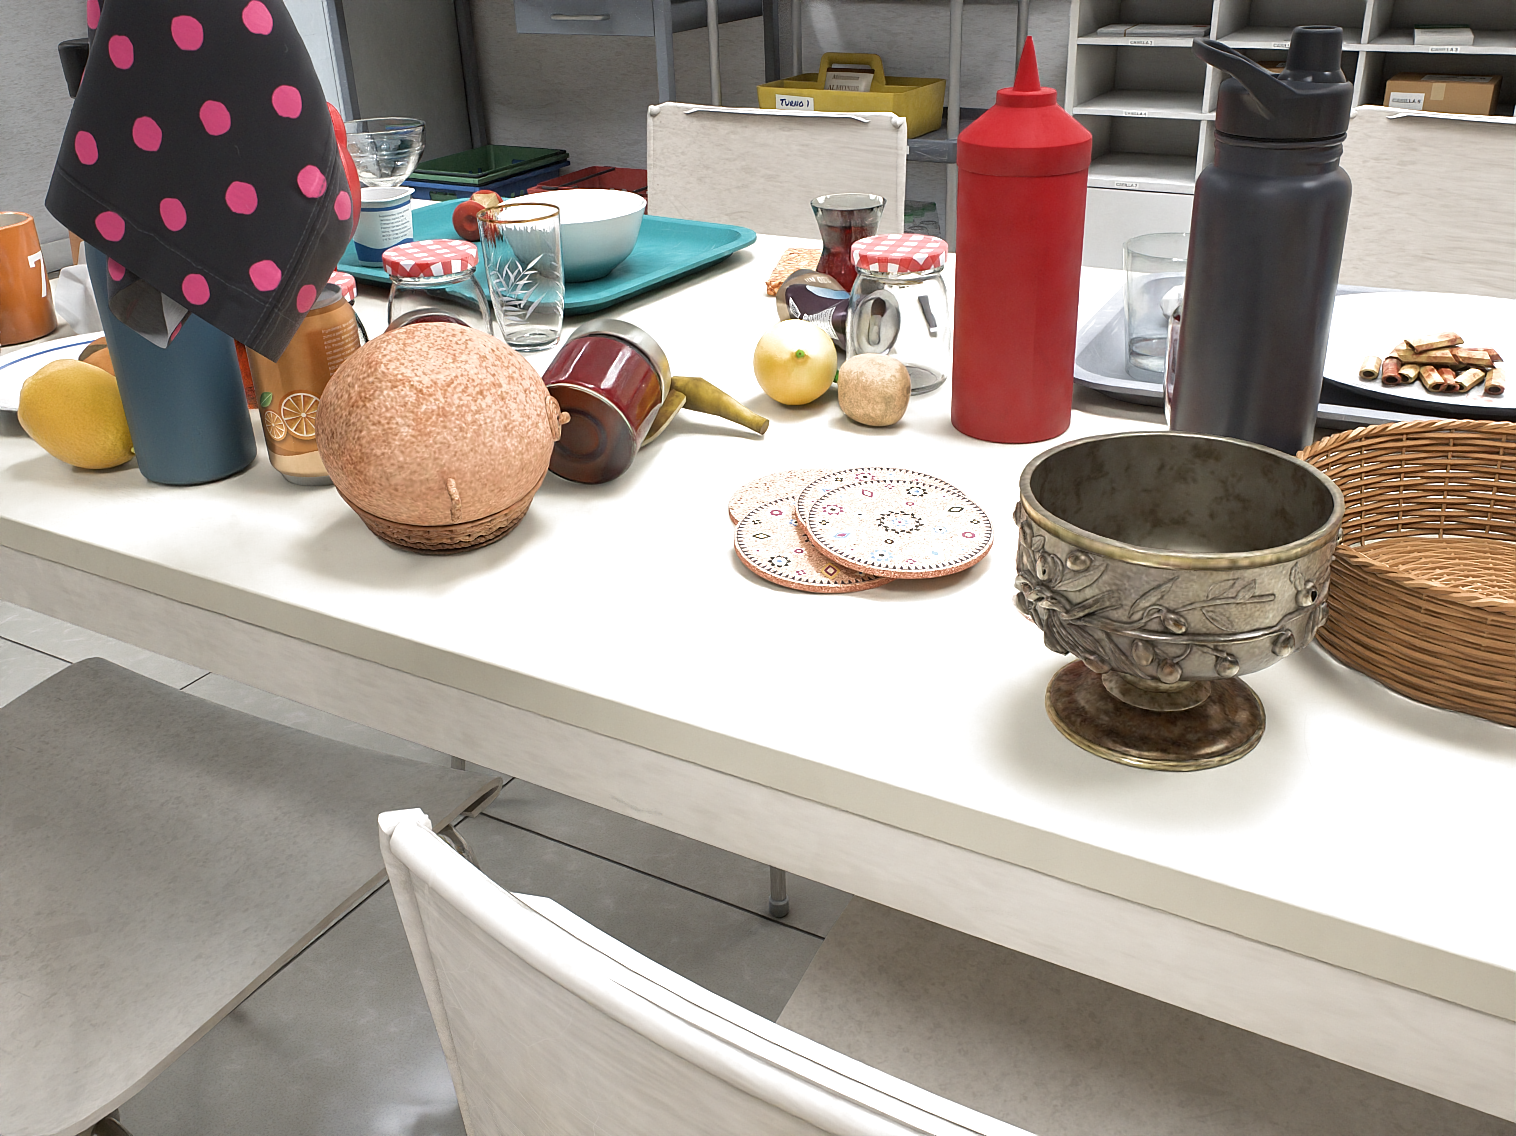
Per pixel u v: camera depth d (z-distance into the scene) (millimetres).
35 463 905
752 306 1173
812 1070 342
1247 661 519
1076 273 841
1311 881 494
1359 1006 491
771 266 1290
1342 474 707
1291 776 550
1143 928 525
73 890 1006
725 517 790
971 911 566
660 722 610
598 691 626
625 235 1225
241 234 612
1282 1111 773
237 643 761
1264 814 529
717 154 1770
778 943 1537
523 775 680
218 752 1133
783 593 705
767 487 816
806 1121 340
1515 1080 471
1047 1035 830
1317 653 634
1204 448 597
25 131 4280
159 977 916
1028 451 863
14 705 1186
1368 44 2624
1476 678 567
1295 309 665
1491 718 577
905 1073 810
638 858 1679
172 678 2105
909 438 890
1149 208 2936
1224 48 672
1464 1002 466
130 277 637
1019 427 868
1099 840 518
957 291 862
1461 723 579
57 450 863
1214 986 520
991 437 876
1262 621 511
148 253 620
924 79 3205
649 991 367
